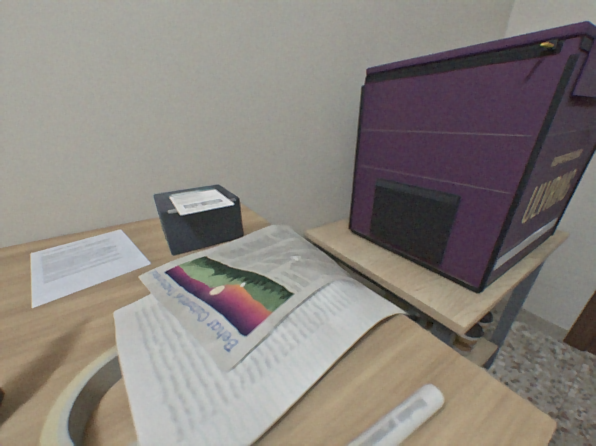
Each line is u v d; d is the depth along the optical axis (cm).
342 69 65.3
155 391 16.3
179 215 35.5
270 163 63.5
